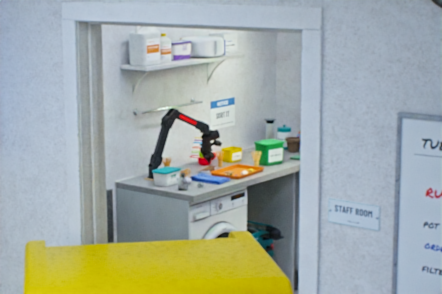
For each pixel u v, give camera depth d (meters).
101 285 3.076
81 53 3.609
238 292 3.077
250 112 7.345
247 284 3.095
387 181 2.868
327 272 3.050
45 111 3.762
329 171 2.989
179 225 6.039
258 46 7.324
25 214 3.930
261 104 7.437
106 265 3.287
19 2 3.762
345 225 2.982
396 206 2.842
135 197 6.241
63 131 3.715
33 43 3.747
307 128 3.002
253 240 3.566
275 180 6.898
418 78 2.756
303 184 3.042
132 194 6.254
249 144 7.382
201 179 6.278
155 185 6.210
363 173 2.915
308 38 2.951
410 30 2.749
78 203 3.705
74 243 3.753
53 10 3.649
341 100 2.925
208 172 6.548
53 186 3.798
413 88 2.770
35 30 3.728
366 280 2.964
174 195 6.027
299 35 7.353
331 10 2.900
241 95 7.237
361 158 2.911
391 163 2.850
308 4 2.947
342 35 2.889
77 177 3.686
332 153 2.973
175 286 3.076
